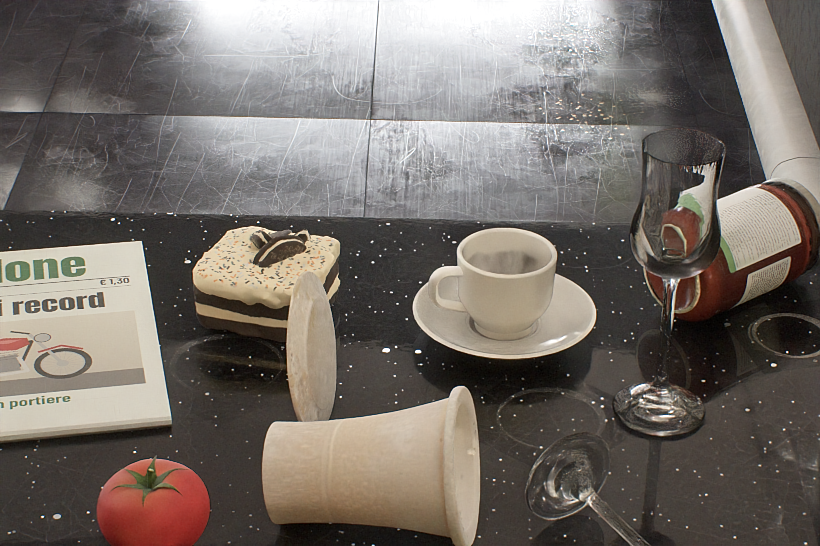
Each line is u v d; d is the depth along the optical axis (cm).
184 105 369.6
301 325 111.8
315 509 105.7
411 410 106.0
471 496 109.0
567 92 377.5
